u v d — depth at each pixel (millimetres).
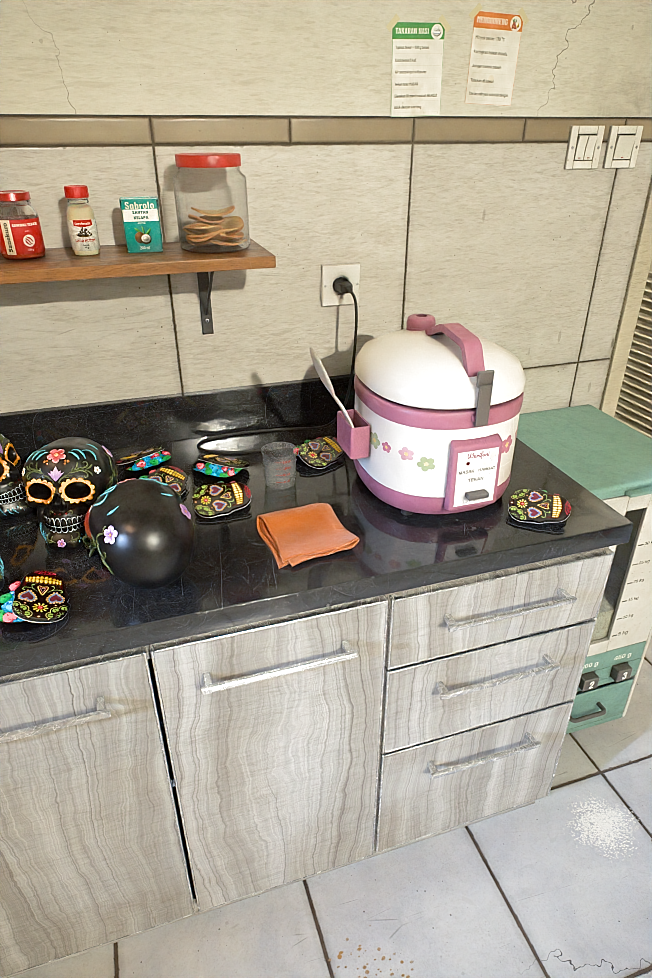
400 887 1407
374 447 1107
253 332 1353
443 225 1372
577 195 1436
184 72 1100
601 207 1469
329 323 1396
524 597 1141
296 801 1214
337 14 1129
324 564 1004
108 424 1328
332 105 1195
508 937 1322
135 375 1318
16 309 1191
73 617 896
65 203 1136
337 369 1454
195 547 1044
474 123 1291
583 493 1198
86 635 866
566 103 1330
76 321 1234
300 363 1419
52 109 1067
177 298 1272
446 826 1427
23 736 894
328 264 1330
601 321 1619
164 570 889
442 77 1232
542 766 1434
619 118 1384
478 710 1258
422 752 1266
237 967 1274
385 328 1443
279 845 1264
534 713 1324
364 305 1401
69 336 1243
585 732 1766
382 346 1100
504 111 1299
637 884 1414
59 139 1089
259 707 1063
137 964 1278
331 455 1292
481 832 1517
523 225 1429
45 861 1077
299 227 1281
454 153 1307
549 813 1559
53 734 953
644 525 1413
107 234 1180
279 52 1129
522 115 1314
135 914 1223
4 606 890
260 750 1114
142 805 1086
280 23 1109
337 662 1021
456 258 1417
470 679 1204
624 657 1634
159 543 872
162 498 909
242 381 1397
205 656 974
